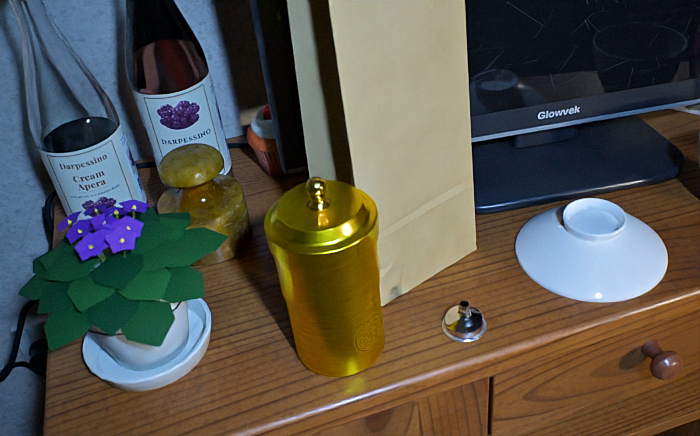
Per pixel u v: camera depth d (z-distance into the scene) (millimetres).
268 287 635
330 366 538
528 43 646
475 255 642
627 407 803
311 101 533
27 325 922
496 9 621
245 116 869
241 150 825
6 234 864
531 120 698
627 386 685
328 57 505
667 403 802
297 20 493
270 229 484
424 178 562
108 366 572
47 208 779
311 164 574
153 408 541
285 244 470
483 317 570
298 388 542
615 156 718
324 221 470
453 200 597
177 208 649
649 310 577
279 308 613
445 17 506
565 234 609
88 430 530
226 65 824
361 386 538
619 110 708
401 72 499
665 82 696
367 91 486
